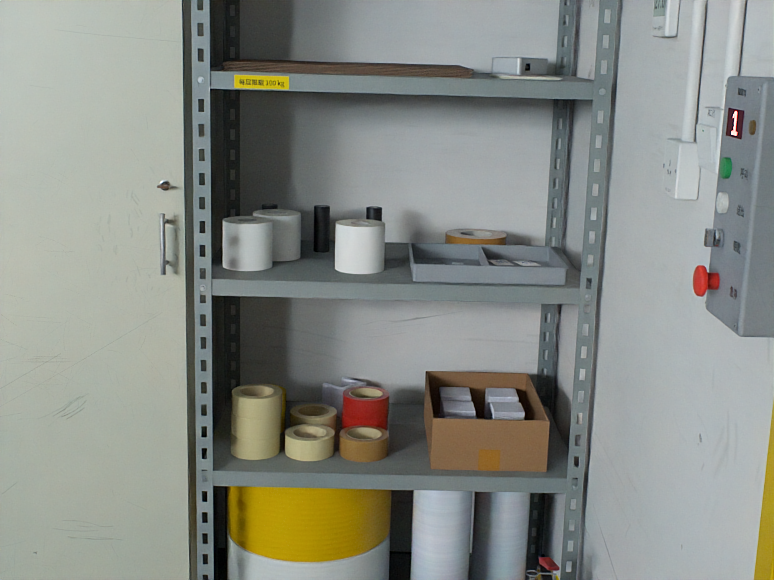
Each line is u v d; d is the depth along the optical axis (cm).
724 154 136.4
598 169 241.8
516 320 287.0
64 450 244.4
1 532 248.5
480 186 279.1
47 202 232.2
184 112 230.0
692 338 168.4
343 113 274.5
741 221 129.5
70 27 224.4
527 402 275.5
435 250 258.3
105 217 233.1
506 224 281.3
